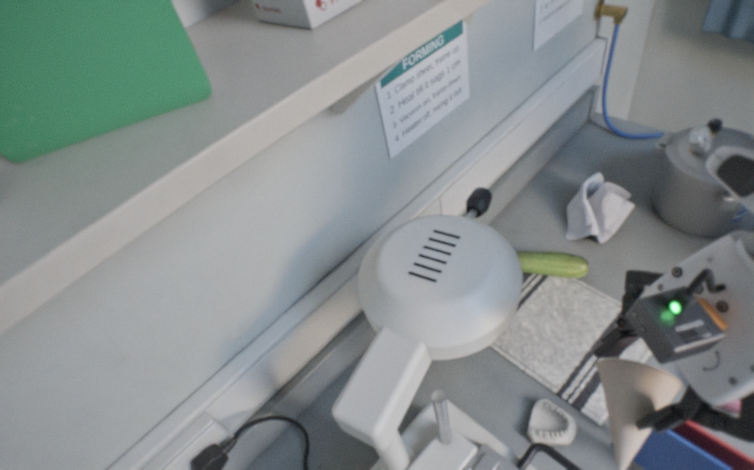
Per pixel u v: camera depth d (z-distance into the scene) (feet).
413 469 1.640
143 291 1.427
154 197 0.648
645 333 0.952
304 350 2.046
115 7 0.666
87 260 0.614
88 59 0.706
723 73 3.724
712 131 2.459
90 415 1.475
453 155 2.430
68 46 0.685
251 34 1.006
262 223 1.671
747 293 0.914
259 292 1.816
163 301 1.499
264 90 0.780
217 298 1.668
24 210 0.669
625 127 3.425
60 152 0.786
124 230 0.636
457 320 1.316
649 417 1.143
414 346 1.329
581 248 2.713
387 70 1.291
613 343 1.267
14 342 1.195
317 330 2.052
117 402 1.534
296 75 0.796
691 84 3.973
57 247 0.582
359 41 0.848
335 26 0.931
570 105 3.337
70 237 0.591
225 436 1.770
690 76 3.937
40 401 1.322
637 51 3.974
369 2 0.997
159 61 0.738
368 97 1.782
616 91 4.006
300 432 2.269
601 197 2.681
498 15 2.173
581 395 2.098
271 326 1.934
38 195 0.692
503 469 1.586
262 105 0.741
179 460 1.633
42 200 0.678
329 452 2.169
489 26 2.159
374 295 1.445
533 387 2.188
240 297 1.751
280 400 2.152
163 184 0.650
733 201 2.250
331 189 1.860
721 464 1.430
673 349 0.877
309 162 1.709
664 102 4.257
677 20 3.733
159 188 0.648
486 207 1.708
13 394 1.252
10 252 0.596
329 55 0.829
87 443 1.513
